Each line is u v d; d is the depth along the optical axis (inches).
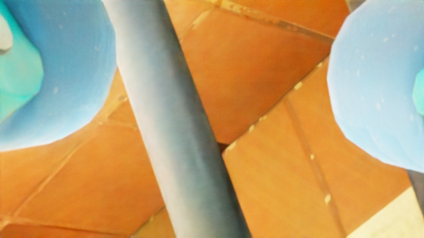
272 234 38.20
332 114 37.10
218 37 34.72
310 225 37.00
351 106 3.93
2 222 39.86
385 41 3.74
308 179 37.41
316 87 37.82
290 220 37.70
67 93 3.72
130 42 13.81
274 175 38.59
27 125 3.60
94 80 3.87
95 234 42.78
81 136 36.80
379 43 3.76
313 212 37.00
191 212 12.84
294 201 37.71
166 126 13.30
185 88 13.57
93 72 3.84
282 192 38.18
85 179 39.13
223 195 12.96
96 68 3.85
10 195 38.37
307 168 37.52
